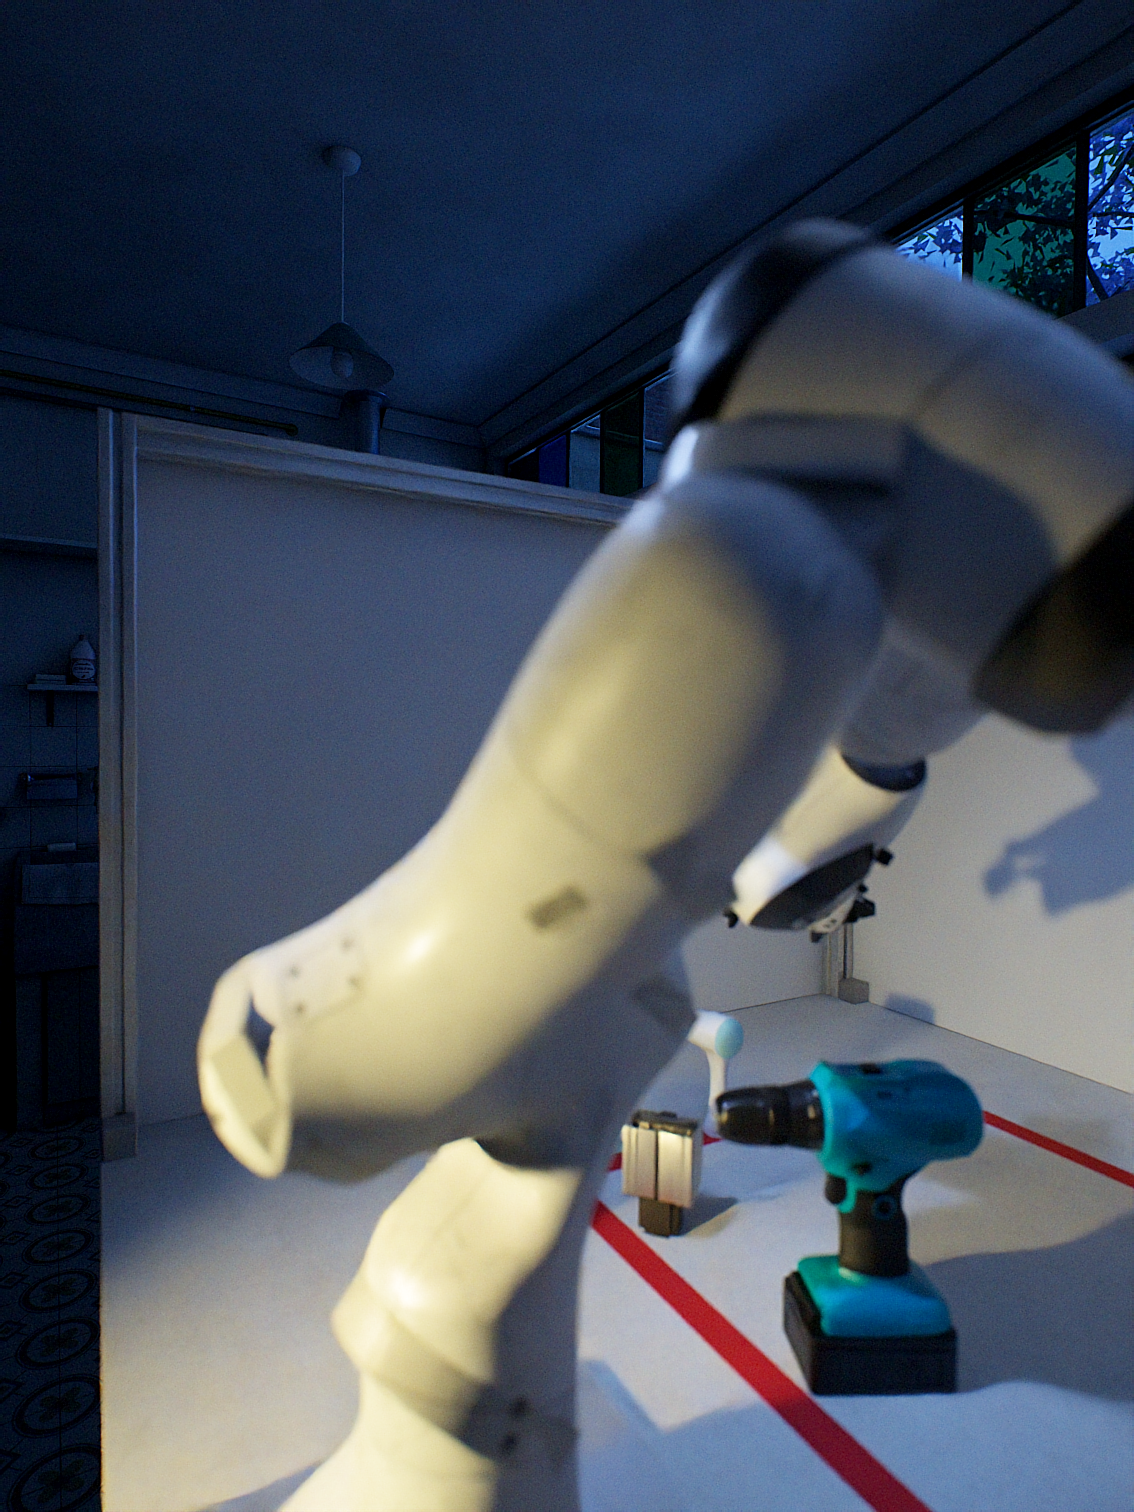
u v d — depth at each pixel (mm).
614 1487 540
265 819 1113
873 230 2208
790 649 236
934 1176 947
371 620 1175
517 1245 399
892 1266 649
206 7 1710
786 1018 1471
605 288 2775
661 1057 446
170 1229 833
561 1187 407
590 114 1995
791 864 601
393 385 3568
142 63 1855
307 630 1133
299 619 1128
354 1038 340
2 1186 2474
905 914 1497
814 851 602
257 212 2385
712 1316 715
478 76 1883
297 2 1696
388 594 1186
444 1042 336
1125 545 232
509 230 2459
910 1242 823
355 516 1161
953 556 257
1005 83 1838
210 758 1078
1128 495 235
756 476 269
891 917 1523
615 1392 632
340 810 1161
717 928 1489
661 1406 619
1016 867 1316
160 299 2872
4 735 3144
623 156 2139
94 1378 1746
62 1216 2325
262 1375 646
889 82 1889
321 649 1143
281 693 1119
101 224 2448
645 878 283
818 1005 1543
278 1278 760
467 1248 401
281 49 1813
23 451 3152
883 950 1539
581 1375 634
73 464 3236
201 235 2498
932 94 1923
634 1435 580
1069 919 1245
